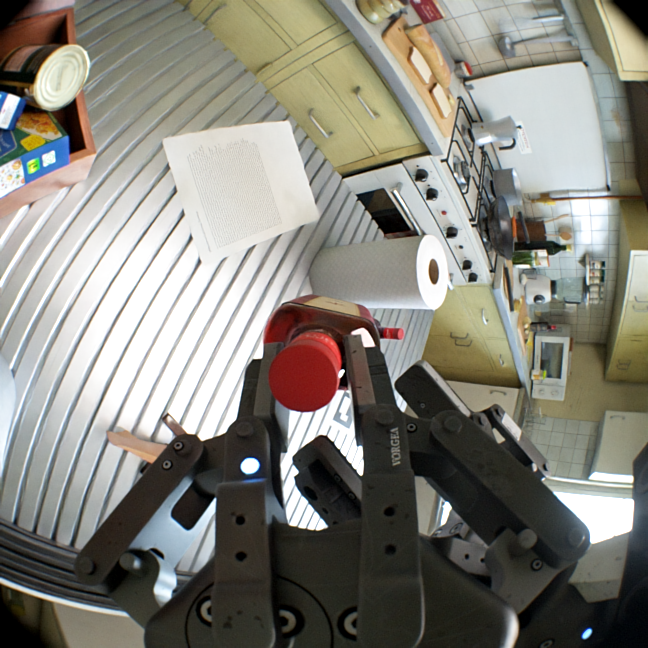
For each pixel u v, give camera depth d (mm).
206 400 502
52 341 338
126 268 405
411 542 56
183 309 472
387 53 587
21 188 232
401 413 91
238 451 85
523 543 52
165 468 81
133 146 399
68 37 209
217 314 515
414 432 90
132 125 382
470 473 72
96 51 303
